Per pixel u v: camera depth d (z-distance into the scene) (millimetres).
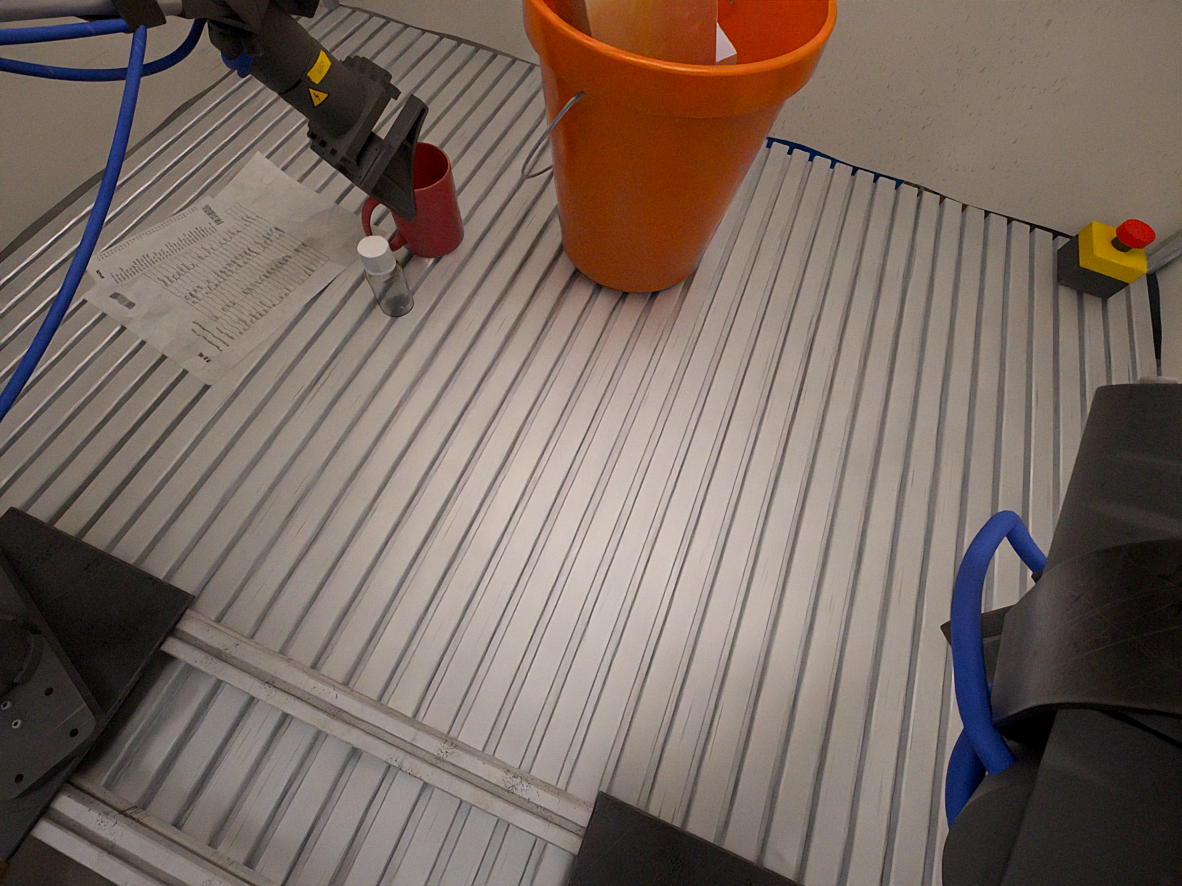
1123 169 625
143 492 479
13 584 397
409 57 784
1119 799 76
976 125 646
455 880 375
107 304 563
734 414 555
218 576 452
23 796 347
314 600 458
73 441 495
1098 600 79
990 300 649
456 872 377
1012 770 95
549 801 374
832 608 475
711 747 421
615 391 557
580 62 368
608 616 460
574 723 422
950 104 637
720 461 530
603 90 375
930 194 727
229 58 388
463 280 608
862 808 410
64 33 256
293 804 387
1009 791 90
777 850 394
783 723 433
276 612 443
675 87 358
